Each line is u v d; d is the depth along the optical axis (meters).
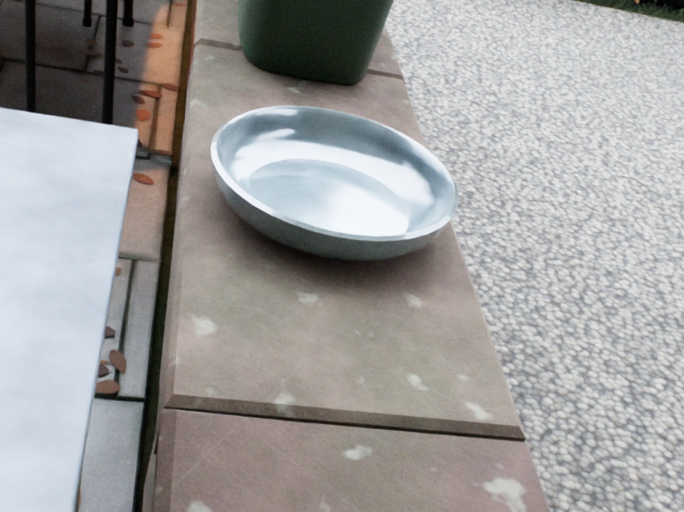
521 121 2.870
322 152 0.851
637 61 3.587
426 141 2.607
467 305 0.732
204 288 0.674
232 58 1.006
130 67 2.542
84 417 0.365
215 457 0.548
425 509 0.552
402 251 0.718
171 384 0.591
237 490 0.532
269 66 0.991
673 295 2.237
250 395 0.596
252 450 0.559
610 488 1.652
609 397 1.862
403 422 0.613
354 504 0.543
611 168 2.742
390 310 0.704
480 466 0.592
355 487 0.554
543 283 2.148
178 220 0.774
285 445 0.568
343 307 0.693
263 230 0.708
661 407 1.874
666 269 2.332
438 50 3.198
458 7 3.621
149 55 2.629
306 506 0.534
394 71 1.079
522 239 2.289
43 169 0.499
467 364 0.672
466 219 2.306
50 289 0.422
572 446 1.719
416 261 0.766
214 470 0.540
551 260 2.240
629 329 2.076
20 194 0.476
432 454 0.590
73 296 0.422
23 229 0.453
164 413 0.573
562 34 3.644
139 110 2.351
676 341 2.080
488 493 0.574
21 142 0.516
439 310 0.718
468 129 2.735
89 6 2.658
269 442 0.567
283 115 0.835
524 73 3.208
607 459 1.712
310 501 0.537
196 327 0.637
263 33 0.965
